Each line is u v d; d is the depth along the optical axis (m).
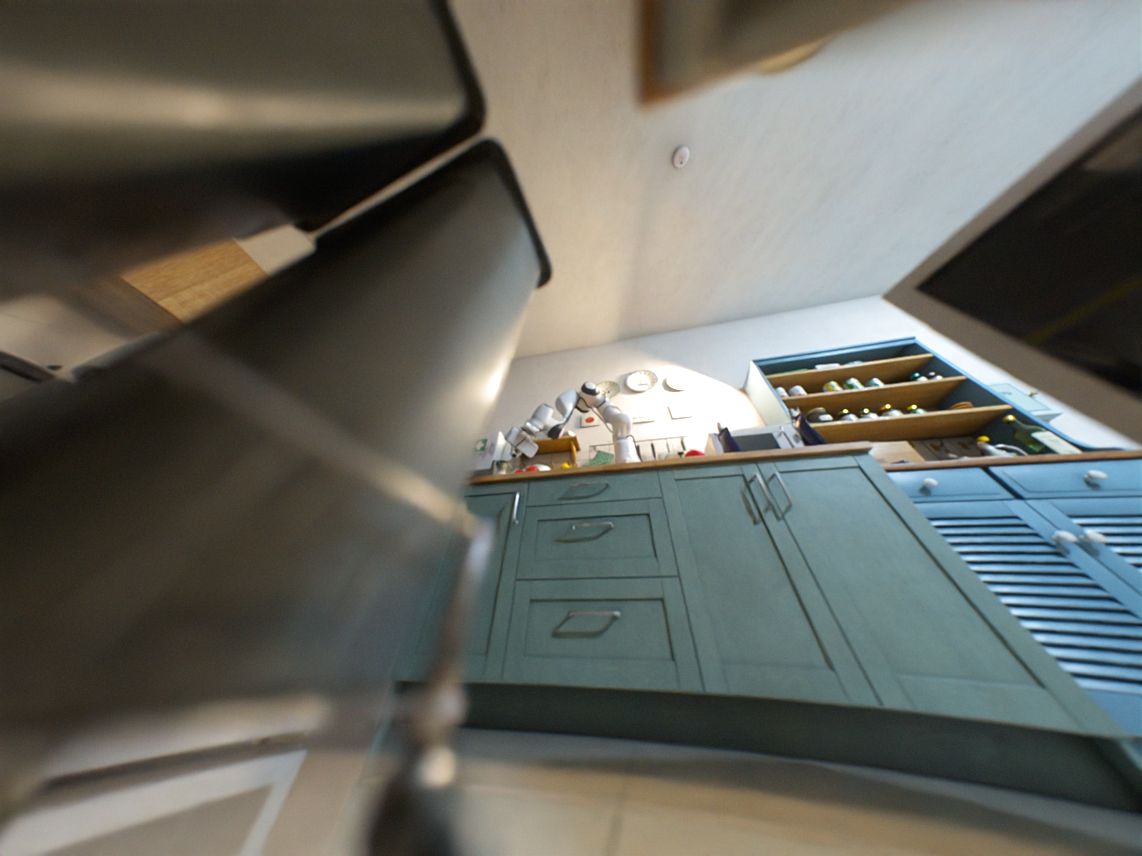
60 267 0.245
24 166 0.129
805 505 1.043
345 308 0.205
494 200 0.485
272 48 0.198
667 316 2.802
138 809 0.409
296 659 0.141
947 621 0.792
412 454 0.224
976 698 0.702
